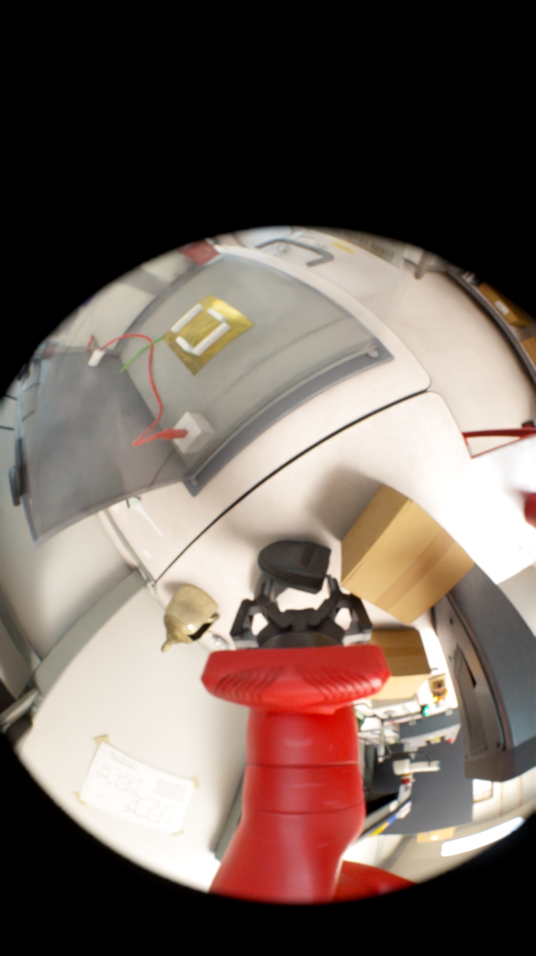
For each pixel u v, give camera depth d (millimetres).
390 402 163
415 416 163
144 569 392
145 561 385
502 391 400
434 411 152
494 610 123
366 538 179
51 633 163
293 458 226
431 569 156
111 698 233
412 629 331
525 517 251
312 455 218
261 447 223
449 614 187
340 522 257
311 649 82
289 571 223
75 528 284
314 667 74
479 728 88
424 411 156
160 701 337
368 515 207
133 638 360
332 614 201
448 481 193
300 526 272
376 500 205
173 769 235
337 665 73
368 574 172
